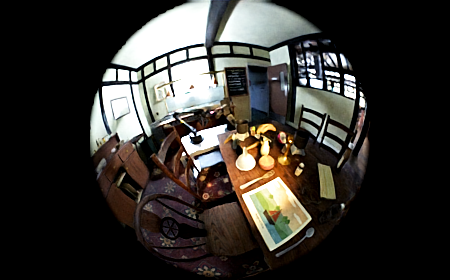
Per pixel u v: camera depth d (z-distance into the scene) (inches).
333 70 46.37
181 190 41.80
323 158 14.73
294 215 7.49
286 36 35.08
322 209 5.54
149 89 62.36
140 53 23.40
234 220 16.24
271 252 3.51
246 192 13.74
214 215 17.82
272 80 91.60
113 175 13.28
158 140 76.65
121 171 22.22
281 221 7.52
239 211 18.44
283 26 21.40
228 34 46.99
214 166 34.96
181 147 25.37
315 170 13.10
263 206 10.64
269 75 92.32
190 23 20.86
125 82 30.24
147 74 52.26
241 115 113.23
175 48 49.12
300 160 17.09
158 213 25.51
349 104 17.52
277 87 88.93
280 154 20.53
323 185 8.99
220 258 10.53
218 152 55.58
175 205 32.63
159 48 35.18
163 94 68.69
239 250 8.39
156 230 4.29
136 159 37.73
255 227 7.95
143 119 69.80
